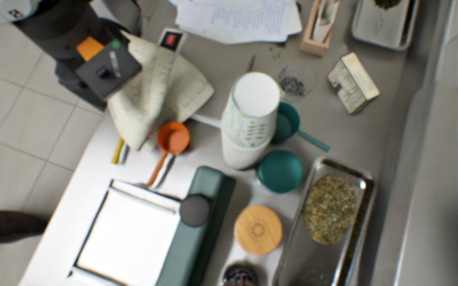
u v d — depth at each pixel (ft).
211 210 1.341
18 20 1.036
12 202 4.866
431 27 2.041
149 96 1.834
